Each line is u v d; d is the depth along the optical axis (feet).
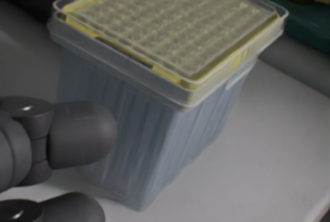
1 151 0.544
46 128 0.595
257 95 1.708
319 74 1.899
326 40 1.972
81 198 0.637
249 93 1.706
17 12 1.730
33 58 1.577
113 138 0.637
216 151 1.467
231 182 1.393
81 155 0.619
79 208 0.627
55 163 0.611
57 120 0.605
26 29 1.674
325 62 1.961
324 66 1.938
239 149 1.496
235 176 1.413
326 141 1.617
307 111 1.708
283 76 1.826
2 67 1.514
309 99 1.761
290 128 1.622
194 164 1.409
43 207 0.619
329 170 1.521
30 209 0.612
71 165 0.627
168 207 1.281
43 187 1.236
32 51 1.600
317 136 1.624
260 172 1.447
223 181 1.389
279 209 1.363
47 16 1.653
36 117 0.582
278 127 1.612
